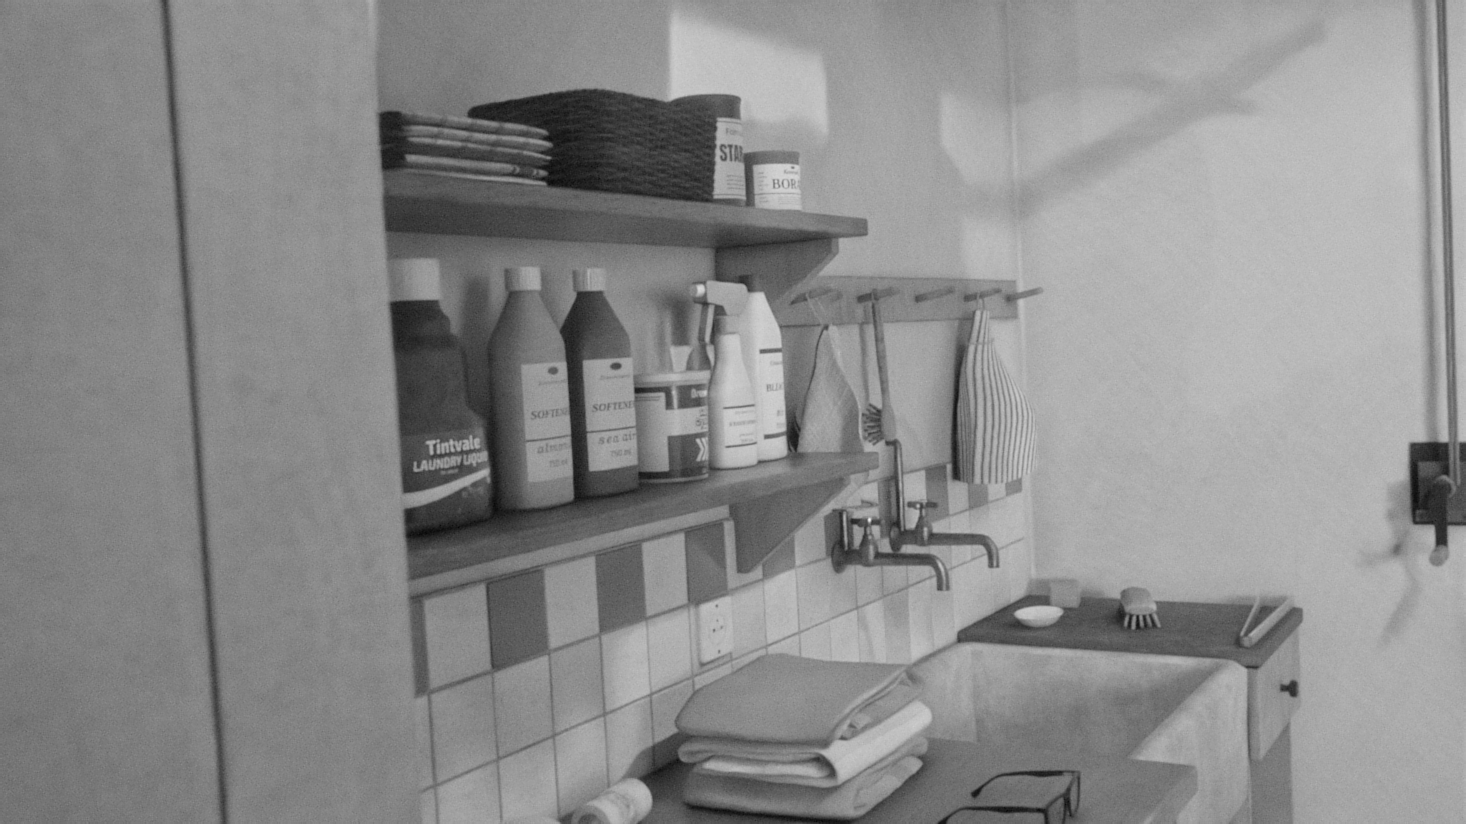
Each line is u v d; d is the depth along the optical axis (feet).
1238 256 9.483
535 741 5.516
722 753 5.643
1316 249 9.231
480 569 5.316
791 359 7.377
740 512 6.775
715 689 5.855
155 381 1.860
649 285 6.292
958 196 9.332
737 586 6.819
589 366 5.084
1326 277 9.212
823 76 7.740
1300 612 9.244
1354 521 9.230
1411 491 9.044
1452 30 8.740
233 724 1.957
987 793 5.684
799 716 5.513
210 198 1.941
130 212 1.833
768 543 6.707
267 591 2.010
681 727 5.683
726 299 5.961
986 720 8.892
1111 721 8.482
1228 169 9.476
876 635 8.091
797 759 5.492
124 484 1.818
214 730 1.931
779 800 5.521
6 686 1.680
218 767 1.945
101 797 1.782
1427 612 9.047
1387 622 9.172
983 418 8.819
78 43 1.775
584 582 5.799
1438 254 8.868
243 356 1.983
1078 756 6.104
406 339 4.318
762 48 7.181
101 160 1.799
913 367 8.675
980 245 9.646
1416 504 8.998
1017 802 5.557
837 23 7.894
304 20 2.087
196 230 1.920
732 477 5.607
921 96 8.853
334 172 2.131
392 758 2.210
